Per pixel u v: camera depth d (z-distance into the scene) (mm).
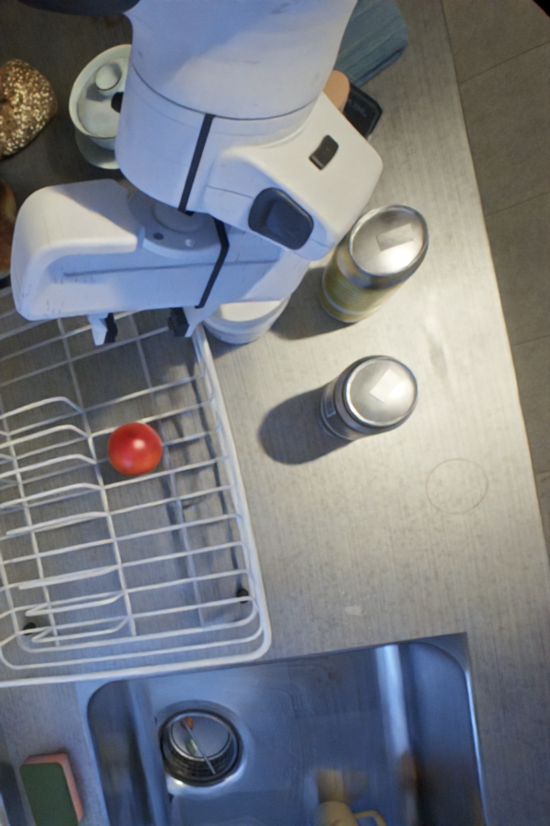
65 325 573
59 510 609
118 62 431
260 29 153
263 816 729
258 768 724
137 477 565
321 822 648
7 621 660
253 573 459
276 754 710
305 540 497
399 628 466
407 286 422
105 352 559
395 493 453
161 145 200
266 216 207
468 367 411
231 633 543
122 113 213
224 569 537
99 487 549
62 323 574
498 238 954
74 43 513
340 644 494
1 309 603
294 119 182
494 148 937
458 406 418
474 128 945
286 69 164
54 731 654
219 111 177
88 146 506
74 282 293
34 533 627
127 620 549
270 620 523
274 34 154
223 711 740
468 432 418
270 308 392
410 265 331
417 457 440
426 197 405
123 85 429
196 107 178
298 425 484
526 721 426
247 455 511
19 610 651
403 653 603
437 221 404
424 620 455
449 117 390
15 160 565
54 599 628
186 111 182
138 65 186
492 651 431
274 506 506
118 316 524
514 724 430
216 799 759
